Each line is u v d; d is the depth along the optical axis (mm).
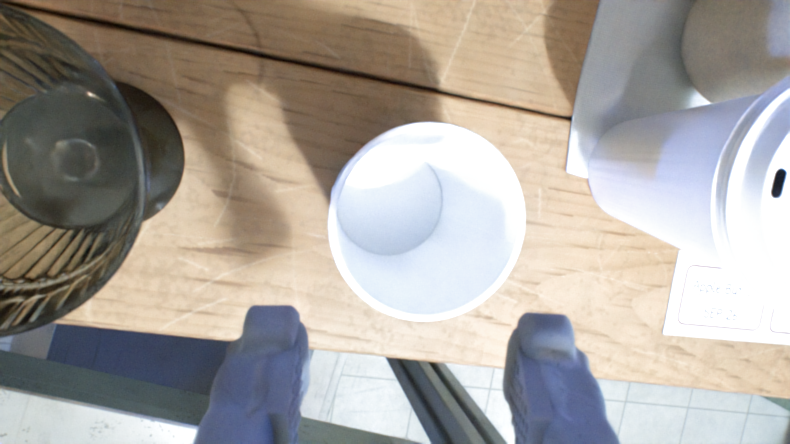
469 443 486
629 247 370
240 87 312
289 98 318
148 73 303
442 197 333
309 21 315
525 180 351
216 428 149
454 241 308
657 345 384
